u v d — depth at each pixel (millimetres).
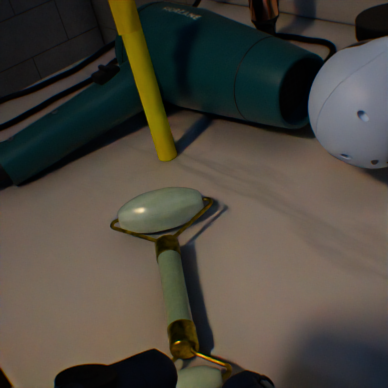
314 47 544
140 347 299
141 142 471
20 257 383
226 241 351
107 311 325
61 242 386
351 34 550
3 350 319
